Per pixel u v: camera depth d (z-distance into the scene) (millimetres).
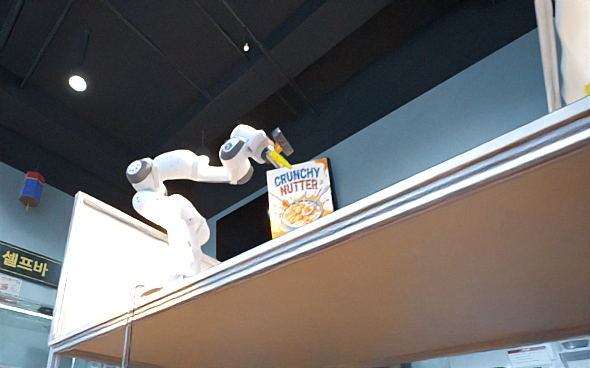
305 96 2956
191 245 1262
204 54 2827
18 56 2844
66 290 1698
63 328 1680
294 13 2534
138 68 2932
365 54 2824
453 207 676
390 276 946
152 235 2279
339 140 2879
